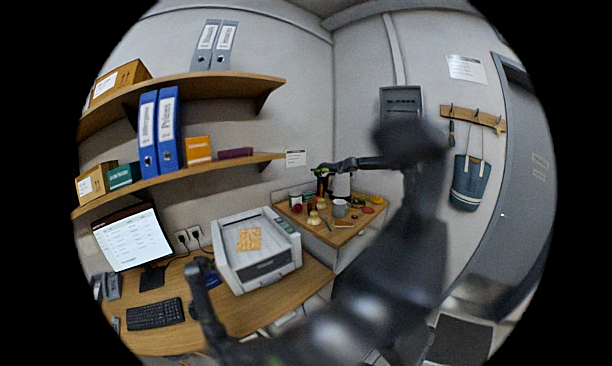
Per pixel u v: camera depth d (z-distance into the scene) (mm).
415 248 196
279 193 1007
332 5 495
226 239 555
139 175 260
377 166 646
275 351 96
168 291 306
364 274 169
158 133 251
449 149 130
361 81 900
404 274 150
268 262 497
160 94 202
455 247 619
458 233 604
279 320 557
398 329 127
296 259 599
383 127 166
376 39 628
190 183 584
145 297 181
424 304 99
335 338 96
